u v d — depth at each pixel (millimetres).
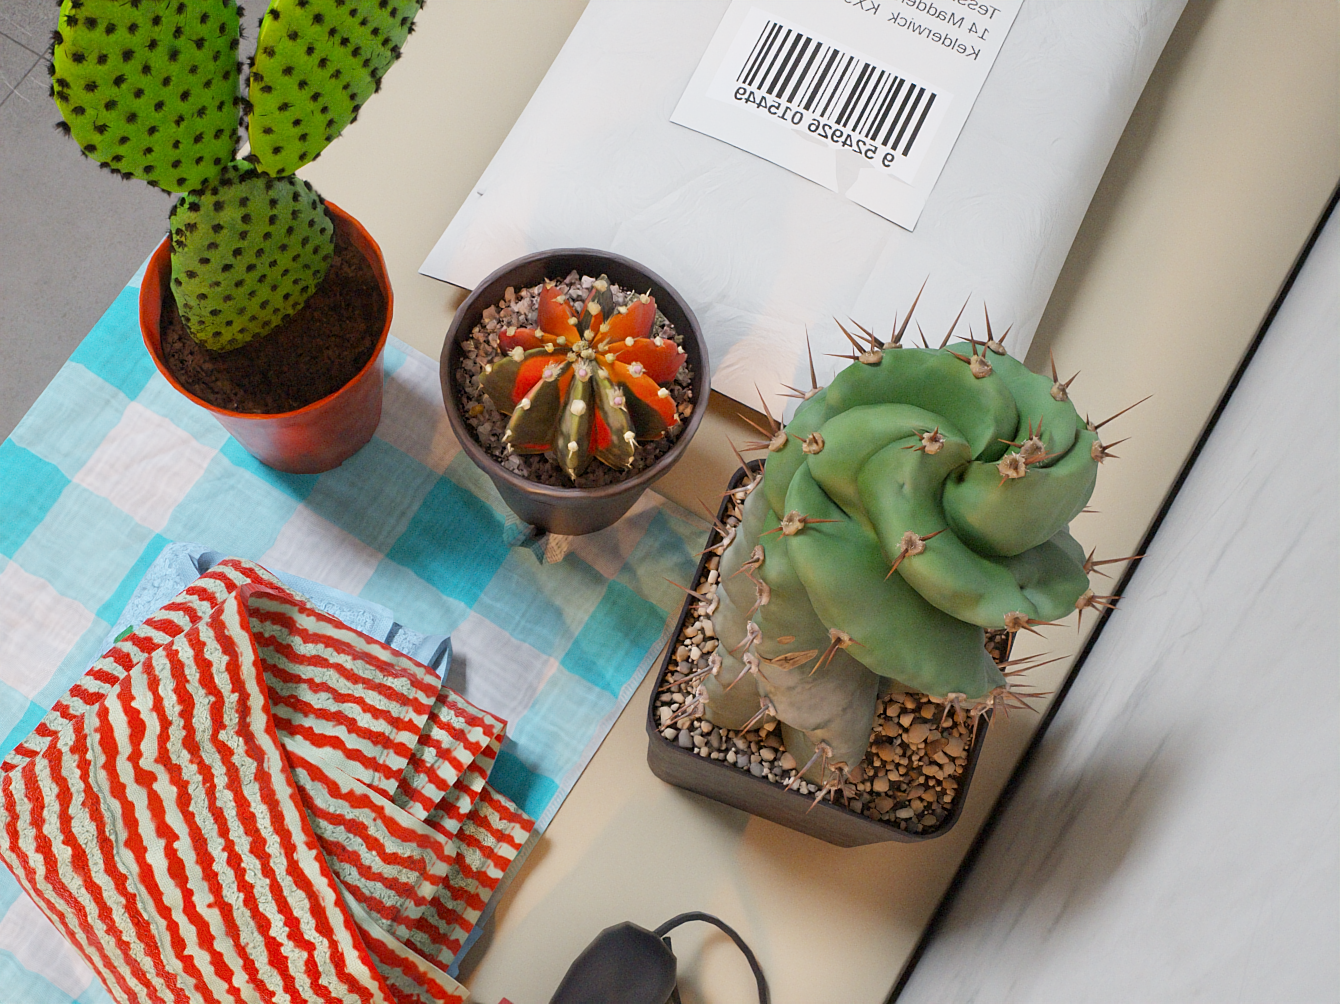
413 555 491
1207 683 357
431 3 544
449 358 423
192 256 374
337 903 404
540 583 490
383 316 439
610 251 475
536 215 478
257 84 329
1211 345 520
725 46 486
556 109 487
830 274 471
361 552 491
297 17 315
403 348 510
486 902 454
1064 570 267
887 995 464
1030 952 366
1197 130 541
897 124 479
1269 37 552
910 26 488
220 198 363
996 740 483
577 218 476
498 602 489
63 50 287
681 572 493
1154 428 511
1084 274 525
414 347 511
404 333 512
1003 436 250
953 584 244
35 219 1400
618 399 389
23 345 1369
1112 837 358
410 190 526
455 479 498
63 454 495
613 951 421
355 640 443
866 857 473
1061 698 501
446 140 531
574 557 492
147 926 396
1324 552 332
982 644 273
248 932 400
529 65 539
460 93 536
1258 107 544
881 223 476
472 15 544
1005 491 246
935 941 468
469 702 456
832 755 341
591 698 482
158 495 494
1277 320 525
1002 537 252
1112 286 524
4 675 478
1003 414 250
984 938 415
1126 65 499
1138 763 373
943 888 471
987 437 248
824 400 268
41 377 1362
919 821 391
